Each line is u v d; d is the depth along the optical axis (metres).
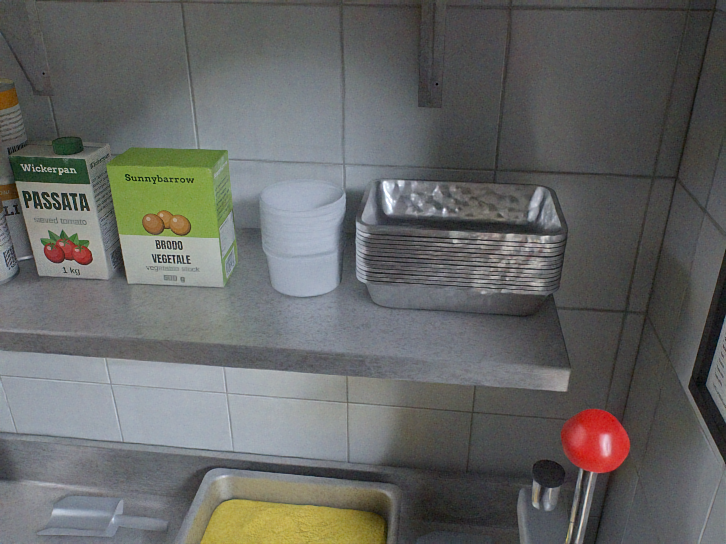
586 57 0.818
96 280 0.828
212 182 0.749
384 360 0.687
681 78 0.816
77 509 1.164
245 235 0.947
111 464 1.189
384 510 1.095
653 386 0.916
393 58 0.846
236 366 0.714
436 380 0.691
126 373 1.132
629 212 0.900
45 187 0.779
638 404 0.978
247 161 0.934
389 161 0.908
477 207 0.824
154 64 0.886
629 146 0.861
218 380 1.115
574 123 0.856
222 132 0.917
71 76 0.907
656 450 0.889
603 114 0.846
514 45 0.821
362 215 0.730
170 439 1.189
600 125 0.853
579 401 1.048
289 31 0.846
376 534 1.060
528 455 1.109
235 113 0.903
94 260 0.817
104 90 0.910
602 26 0.800
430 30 0.753
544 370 0.670
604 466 0.493
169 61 0.882
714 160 0.752
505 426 1.087
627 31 0.799
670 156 0.860
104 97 0.915
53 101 0.926
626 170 0.875
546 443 1.093
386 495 1.084
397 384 1.076
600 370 1.018
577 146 0.868
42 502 1.193
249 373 1.101
